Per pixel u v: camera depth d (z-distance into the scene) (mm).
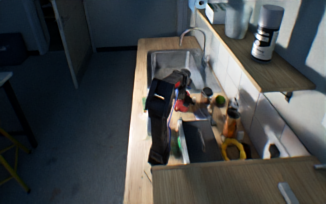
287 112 628
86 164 1572
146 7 2961
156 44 1735
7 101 2263
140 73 1348
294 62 587
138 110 1045
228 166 487
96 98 2257
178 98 925
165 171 482
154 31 3145
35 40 3111
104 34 3131
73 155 1644
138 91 1182
